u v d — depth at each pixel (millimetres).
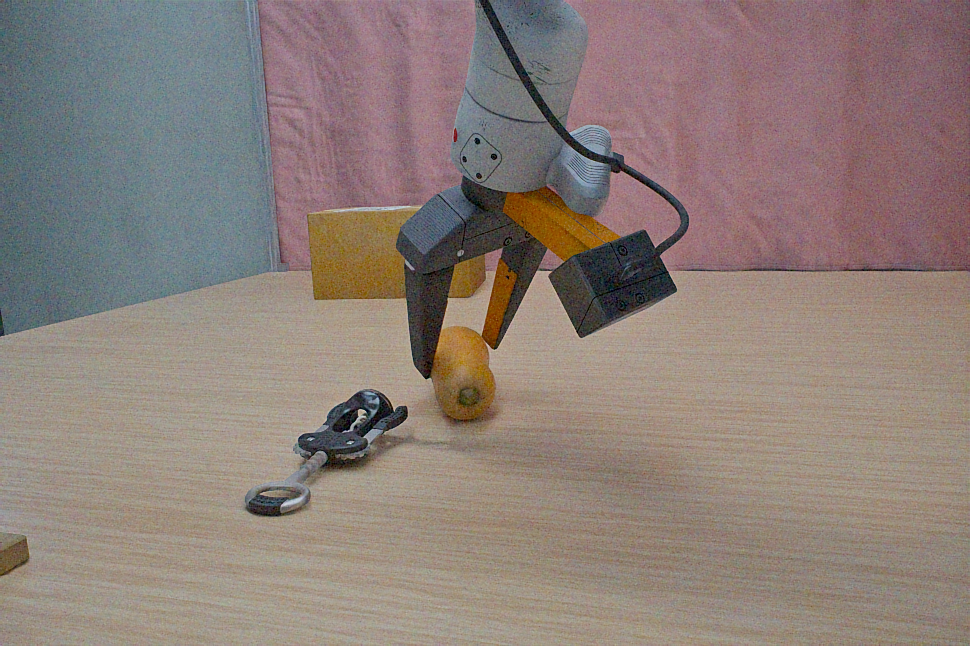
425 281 550
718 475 478
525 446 541
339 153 1604
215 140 1756
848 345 804
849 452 508
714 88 1372
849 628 316
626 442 541
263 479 498
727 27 1338
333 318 1068
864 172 1336
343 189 1618
